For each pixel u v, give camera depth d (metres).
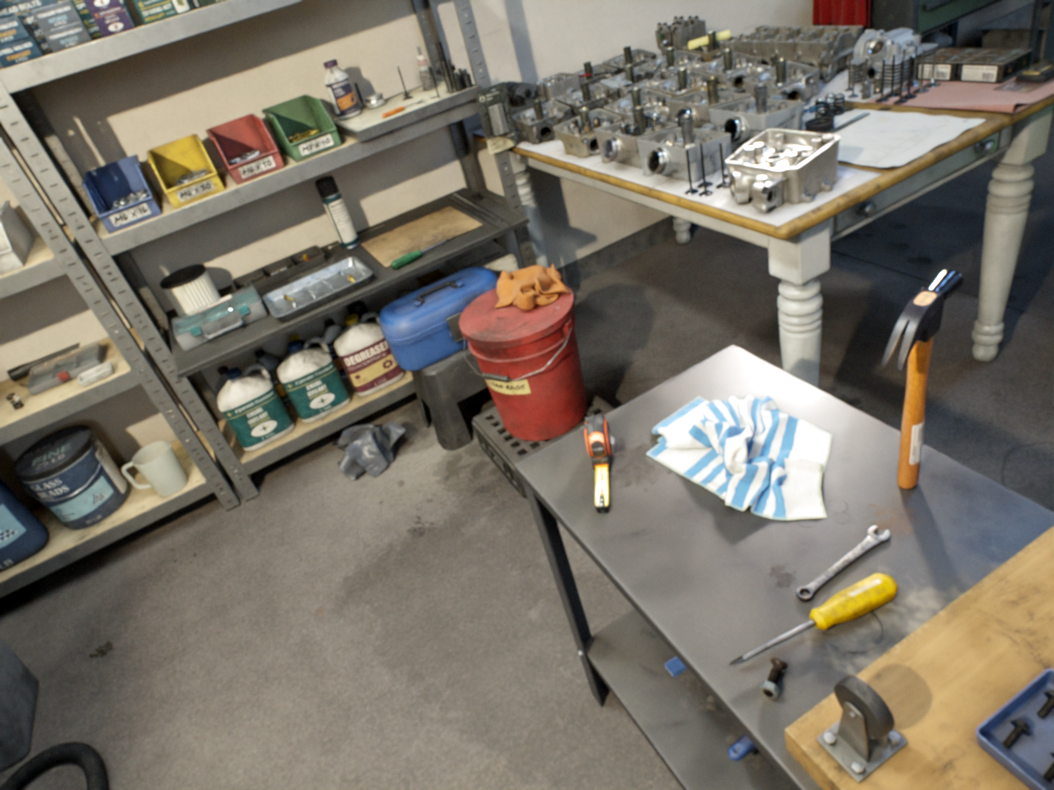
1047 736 0.581
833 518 0.861
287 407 2.450
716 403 1.073
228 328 1.960
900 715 0.625
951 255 2.442
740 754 1.047
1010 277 1.797
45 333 2.148
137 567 2.157
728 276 2.706
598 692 1.396
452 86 2.049
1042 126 1.581
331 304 1.988
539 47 2.487
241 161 1.964
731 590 0.814
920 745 0.602
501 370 1.841
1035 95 1.506
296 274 2.250
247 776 1.493
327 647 1.721
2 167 1.641
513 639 1.607
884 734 0.563
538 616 1.641
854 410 1.005
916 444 0.825
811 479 0.917
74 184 2.019
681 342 2.419
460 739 1.441
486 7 2.348
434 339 2.113
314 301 1.966
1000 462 1.671
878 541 0.813
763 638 0.755
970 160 1.564
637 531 0.922
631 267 2.970
